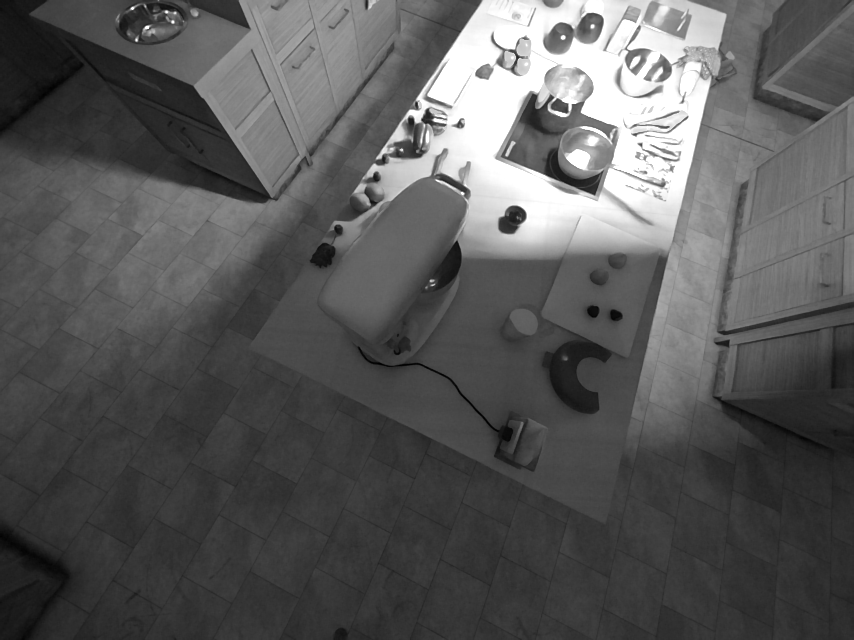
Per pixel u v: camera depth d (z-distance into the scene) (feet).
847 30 6.740
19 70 6.357
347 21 5.966
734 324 5.738
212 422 5.128
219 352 5.480
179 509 4.730
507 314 2.798
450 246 1.829
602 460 2.468
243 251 6.101
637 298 2.884
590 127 3.557
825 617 4.837
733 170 7.576
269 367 5.455
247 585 4.499
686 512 5.167
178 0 4.351
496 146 3.395
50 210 6.106
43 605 4.220
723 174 7.516
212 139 5.052
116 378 5.242
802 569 5.019
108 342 5.413
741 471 5.424
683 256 6.719
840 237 4.683
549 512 5.036
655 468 5.348
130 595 4.383
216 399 5.240
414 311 2.619
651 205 3.281
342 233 2.945
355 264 1.552
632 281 2.936
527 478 2.392
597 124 3.579
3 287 5.589
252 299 5.814
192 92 4.030
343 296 1.521
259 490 4.872
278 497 4.860
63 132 6.681
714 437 5.574
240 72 4.479
